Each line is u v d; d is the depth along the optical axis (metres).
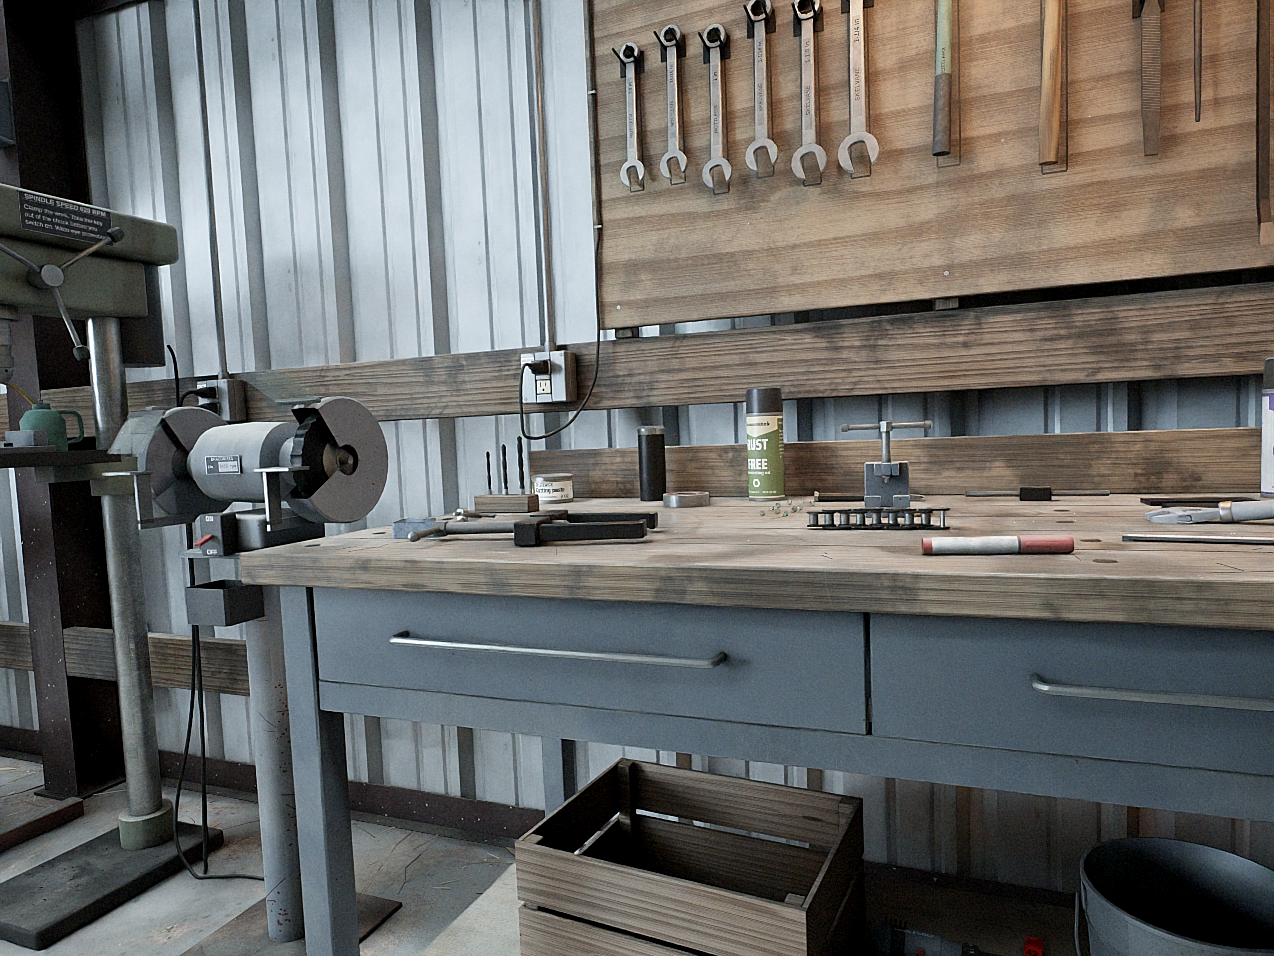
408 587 0.926
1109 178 1.287
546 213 1.661
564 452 1.664
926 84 1.375
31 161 2.387
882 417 1.660
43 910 1.762
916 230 1.400
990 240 1.358
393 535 1.100
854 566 0.749
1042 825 1.604
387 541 1.078
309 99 2.137
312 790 1.054
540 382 1.658
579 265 1.881
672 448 1.575
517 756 2.063
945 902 1.396
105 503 1.974
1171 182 1.256
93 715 2.537
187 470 1.698
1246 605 0.625
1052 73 1.273
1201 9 1.205
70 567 2.477
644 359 1.627
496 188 1.947
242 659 2.115
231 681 2.137
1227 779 0.674
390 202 2.064
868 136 1.385
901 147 1.398
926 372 1.429
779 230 1.488
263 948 1.650
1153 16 1.229
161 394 2.148
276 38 2.158
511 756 2.064
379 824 2.182
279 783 1.644
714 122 1.495
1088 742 0.706
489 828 2.100
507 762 2.070
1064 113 1.303
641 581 0.816
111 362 1.960
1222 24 1.216
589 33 1.587
